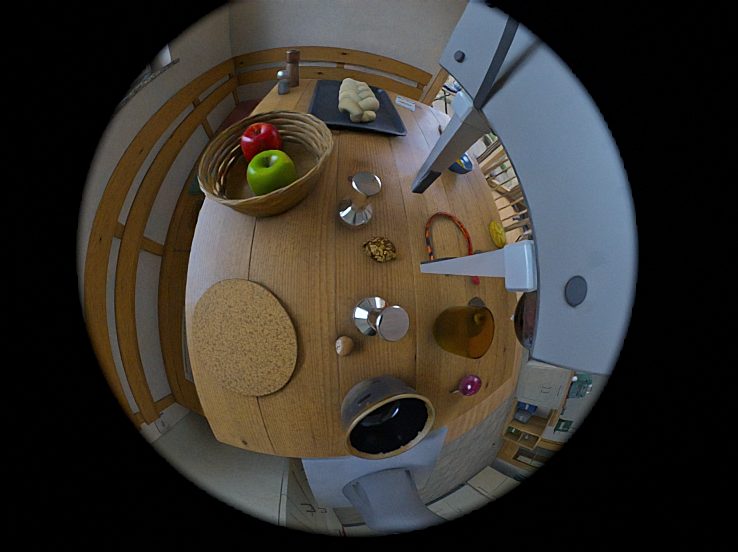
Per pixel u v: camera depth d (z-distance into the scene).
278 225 0.229
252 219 0.221
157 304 0.311
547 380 0.616
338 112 0.335
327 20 0.241
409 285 0.252
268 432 0.133
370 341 0.216
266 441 0.123
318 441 0.147
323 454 0.136
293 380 0.176
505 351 0.268
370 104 0.289
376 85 0.718
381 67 0.579
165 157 0.267
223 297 0.175
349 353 0.185
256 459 0.185
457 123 0.056
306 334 0.199
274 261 0.215
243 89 0.581
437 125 0.447
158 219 0.329
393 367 0.211
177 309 0.345
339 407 0.176
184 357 0.299
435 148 0.081
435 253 0.280
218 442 0.176
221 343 0.156
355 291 0.230
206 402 0.117
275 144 0.209
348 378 0.194
